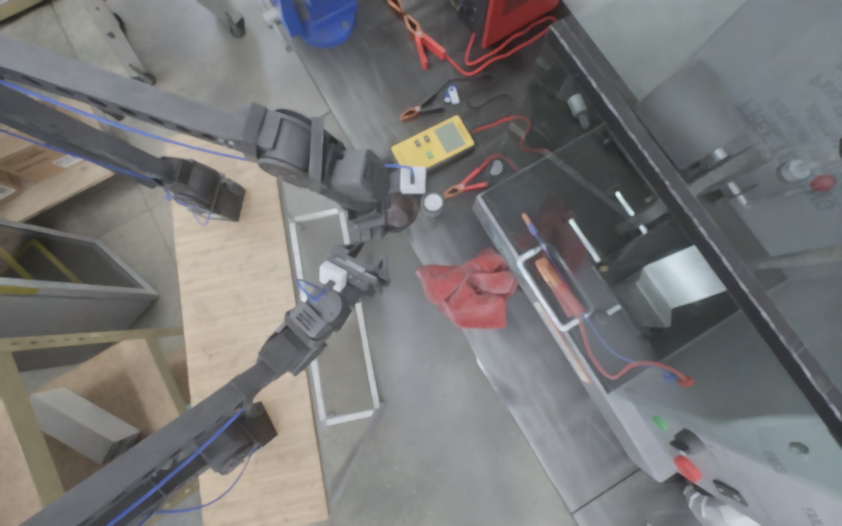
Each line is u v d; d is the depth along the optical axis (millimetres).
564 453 690
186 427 374
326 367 1592
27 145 1346
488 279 695
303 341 487
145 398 1108
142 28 1881
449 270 747
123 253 1686
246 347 760
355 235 1689
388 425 1550
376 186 436
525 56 828
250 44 1859
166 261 1678
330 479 1518
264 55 1848
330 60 832
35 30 1886
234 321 769
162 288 1657
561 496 678
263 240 798
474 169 785
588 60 268
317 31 822
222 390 420
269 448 727
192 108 351
